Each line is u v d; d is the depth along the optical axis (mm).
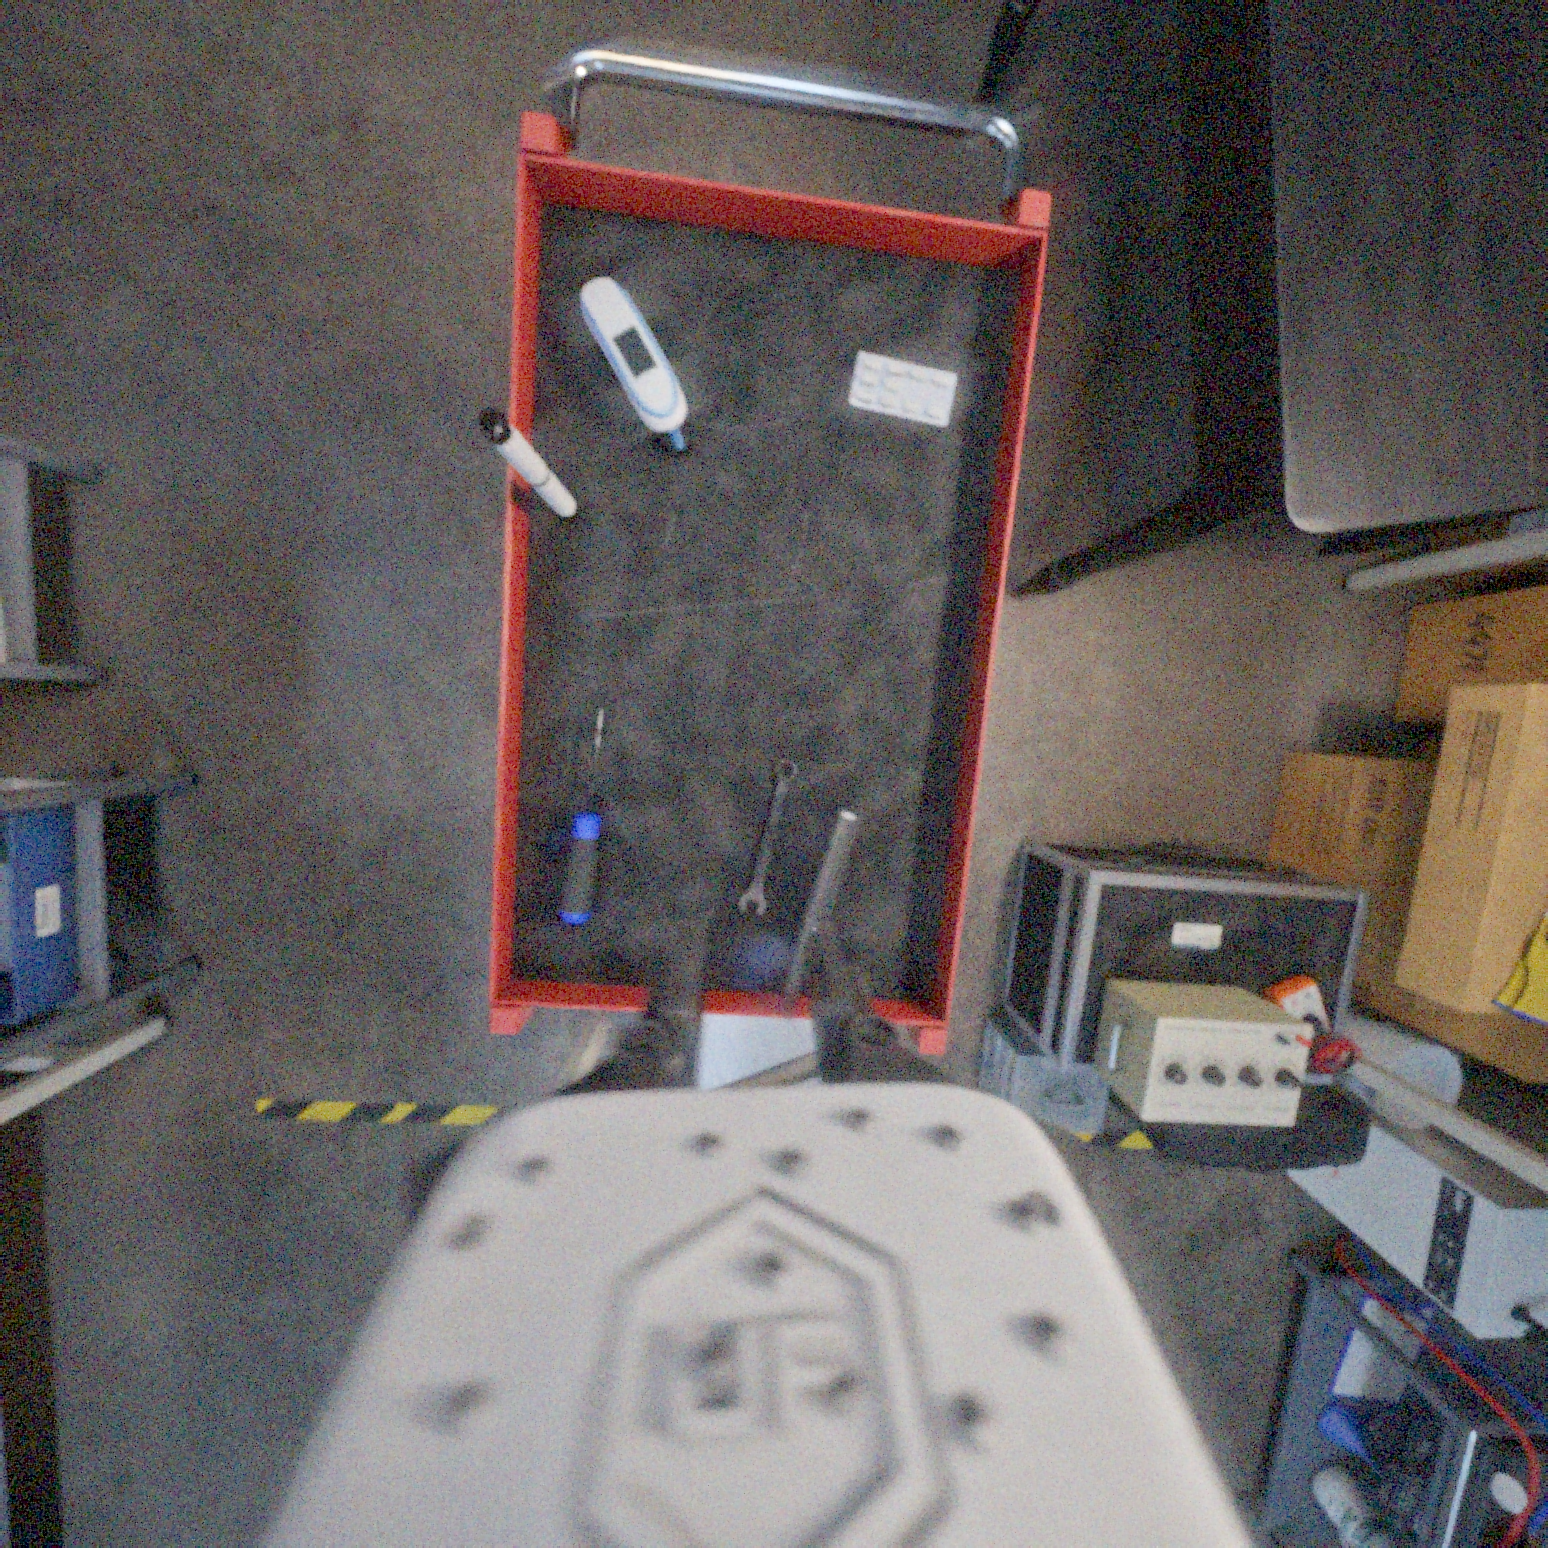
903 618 549
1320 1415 1593
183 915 1338
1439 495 655
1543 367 645
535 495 517
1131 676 1412
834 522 536
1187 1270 1615
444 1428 61
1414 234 620
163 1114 1388
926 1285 73
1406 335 632
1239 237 695
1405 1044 1315
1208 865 1322
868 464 532
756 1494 56
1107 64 1254
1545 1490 1235
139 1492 1496
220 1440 1494
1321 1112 1254
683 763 552
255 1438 1499
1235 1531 56
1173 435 1352
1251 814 1472
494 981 525
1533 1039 1138
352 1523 55
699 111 1216
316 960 1369
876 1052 128
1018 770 1421
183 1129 1395
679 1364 65
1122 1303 73
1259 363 692
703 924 571
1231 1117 1051
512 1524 54
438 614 1297
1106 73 1256
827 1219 80
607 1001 542
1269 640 1423
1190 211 755
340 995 1382
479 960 1393
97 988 1147
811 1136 92
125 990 1194
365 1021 1392
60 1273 1417
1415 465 649
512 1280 73
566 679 537
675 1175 86
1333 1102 1270
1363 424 640
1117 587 1385
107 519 1235
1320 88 598
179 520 1244
